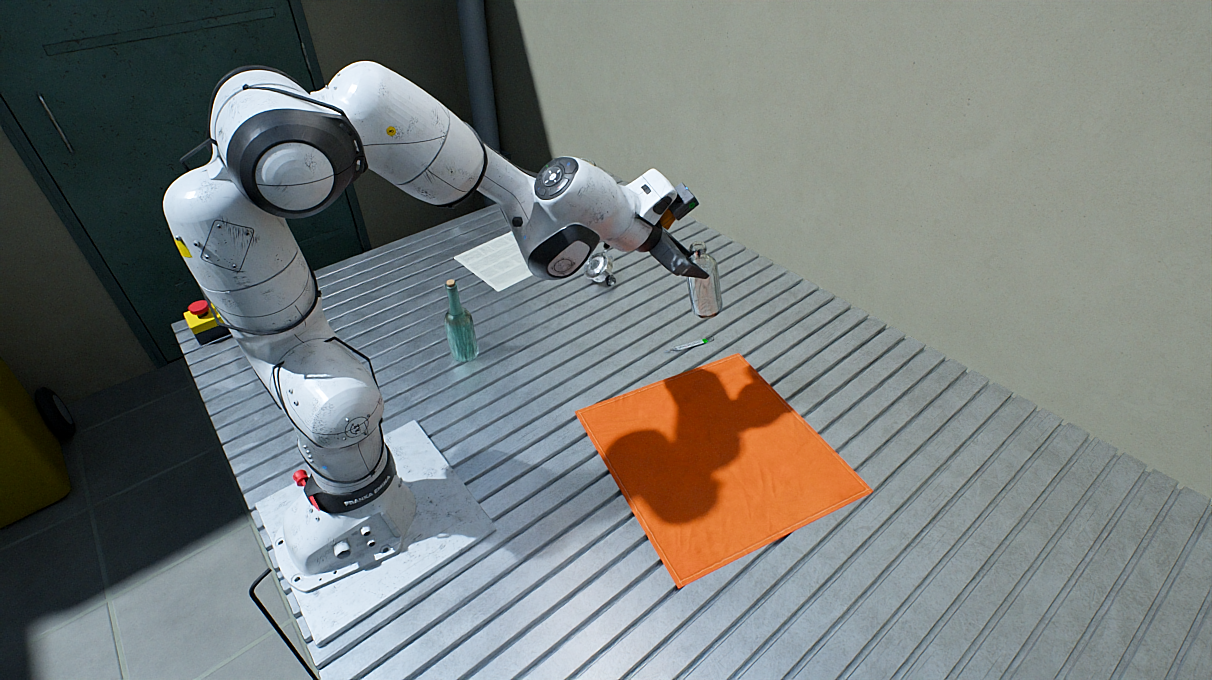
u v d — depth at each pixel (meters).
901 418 1.211
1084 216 1.102
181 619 1.757
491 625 0.915
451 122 0.708
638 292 1.537
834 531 1.038
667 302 1.505
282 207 0.591
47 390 2.211
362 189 2.742
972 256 1.287
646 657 0.886
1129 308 1.106
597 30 1.897
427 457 1.139
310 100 0.604
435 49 2.641
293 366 0.776
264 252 0.660
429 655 0.884
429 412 1.240
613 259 1.654
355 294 1.547
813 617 0.917
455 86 2.782
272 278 0.677
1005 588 0.947
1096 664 0.862
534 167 2.535
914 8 1.178
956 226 1.287
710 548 1.004
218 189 0.620
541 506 1.070
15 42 1.828
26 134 1.944
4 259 2.064
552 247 0.867
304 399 0.747
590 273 1.554
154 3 1.984
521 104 2.413
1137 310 1.098
